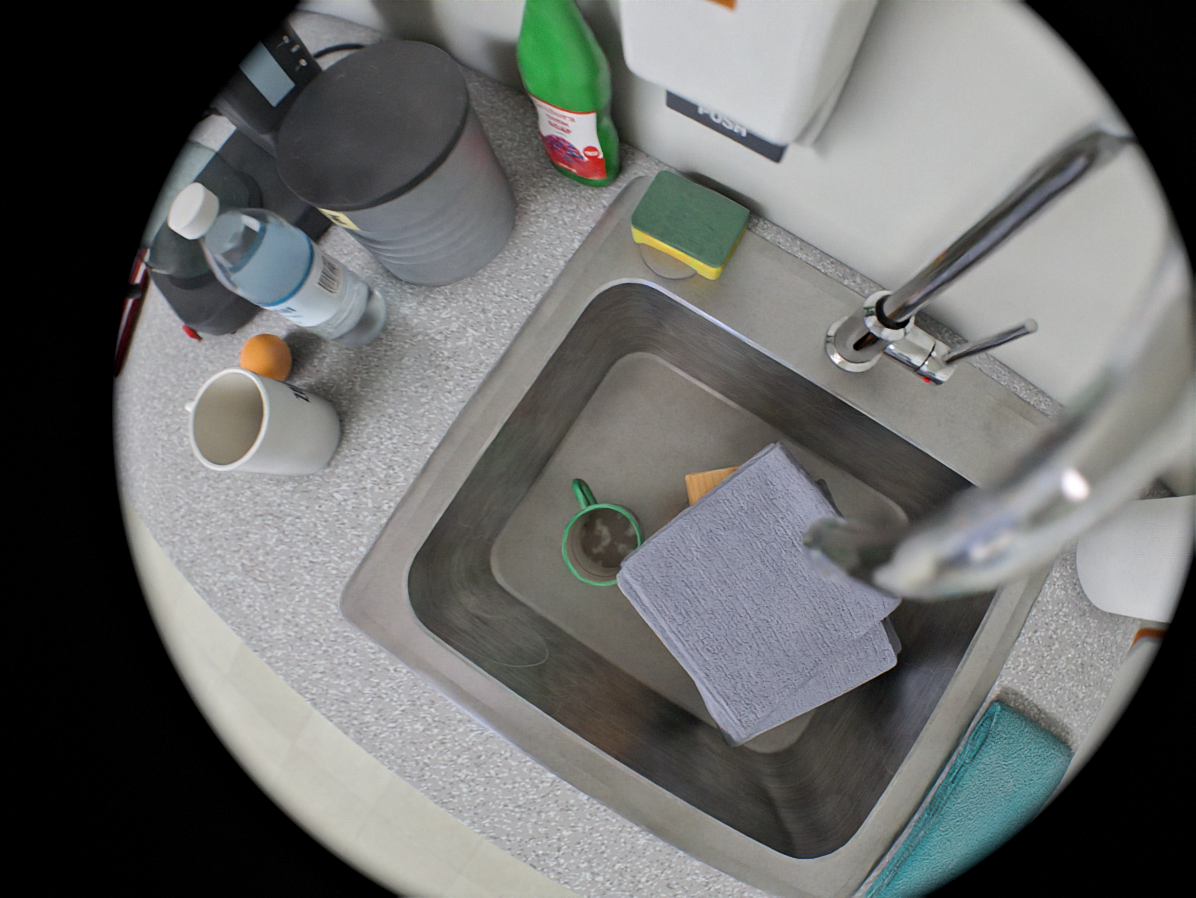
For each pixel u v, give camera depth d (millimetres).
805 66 193
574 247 454
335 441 413
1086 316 324
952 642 412
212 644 1225
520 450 493
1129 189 222
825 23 171
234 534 406
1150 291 81
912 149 300
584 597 561
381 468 418
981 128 256
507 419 428
